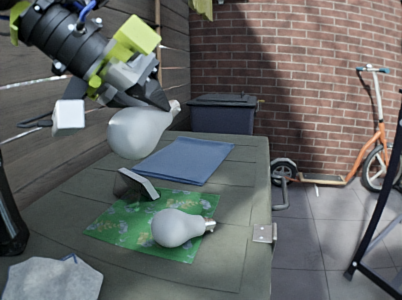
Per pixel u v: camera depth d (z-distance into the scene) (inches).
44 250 11.92
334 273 31.40
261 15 56.59
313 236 41.36
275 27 56.80
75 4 7.39
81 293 8.85
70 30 7.35
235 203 17.64
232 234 14.27
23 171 18.29
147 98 9.40
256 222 15.32
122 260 11.93
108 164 25.27
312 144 65.23
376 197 51.47
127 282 10.48
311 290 29.13
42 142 20.62
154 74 9.31
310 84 59.63
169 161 25.47
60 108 6.75
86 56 7.99
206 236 14.10
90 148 29.20
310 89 60.11
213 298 9.65
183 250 12.85
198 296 9.79
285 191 20.49
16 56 15.82
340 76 56.18
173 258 12.21
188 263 11.90
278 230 44.44
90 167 24.63
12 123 16.68
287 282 31.55
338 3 48.72
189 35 63.90
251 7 56.45
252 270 11.25
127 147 9.08
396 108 53.23
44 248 12.09
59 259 11.43
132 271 11.26
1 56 14.19
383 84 52.49
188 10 60.60
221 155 26.88
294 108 63.29
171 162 25.19
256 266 11.50
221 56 63.82
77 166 26.30
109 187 20.22
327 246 37.99
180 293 9.97
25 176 18.54
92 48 8.01
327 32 52.97
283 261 36.13
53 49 7.46
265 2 54.86
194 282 10.60
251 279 10.65
